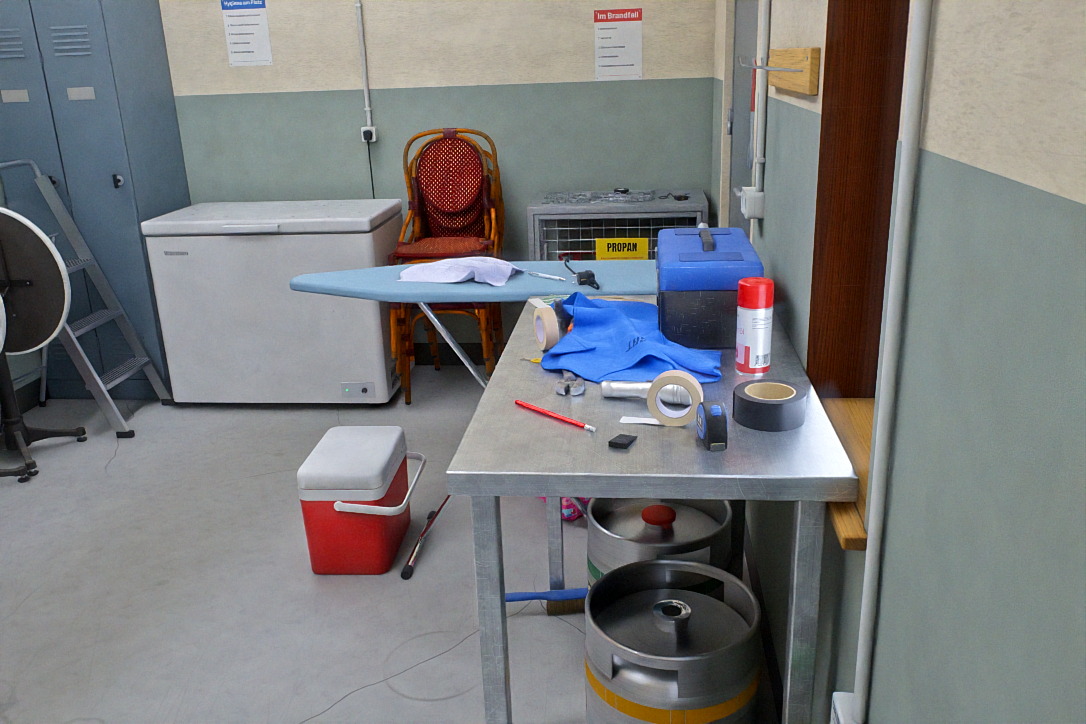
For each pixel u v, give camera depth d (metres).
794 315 1.846
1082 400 0.632
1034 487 0.709
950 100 0.906
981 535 0.821
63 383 4.274
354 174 4.315
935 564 0.951
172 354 4.012
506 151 4.205
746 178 2.994
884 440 1.104
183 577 2.751
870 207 1.607
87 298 4.121
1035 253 0.707
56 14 3.727
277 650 2.390
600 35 3.999
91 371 3.733
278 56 4.178
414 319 3.962
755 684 1.793
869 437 1.542
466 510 3.095
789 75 1.798
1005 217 0.766
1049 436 0.683
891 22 1.508
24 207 4.012
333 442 2.835
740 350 1.696
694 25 3.947
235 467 3.497
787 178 1.935
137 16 3.977
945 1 0.920
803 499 1.301
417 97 4.170
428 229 4.252
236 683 2.268
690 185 4.166
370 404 4.061
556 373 1.749
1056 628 0.672
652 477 1.315
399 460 2.854
